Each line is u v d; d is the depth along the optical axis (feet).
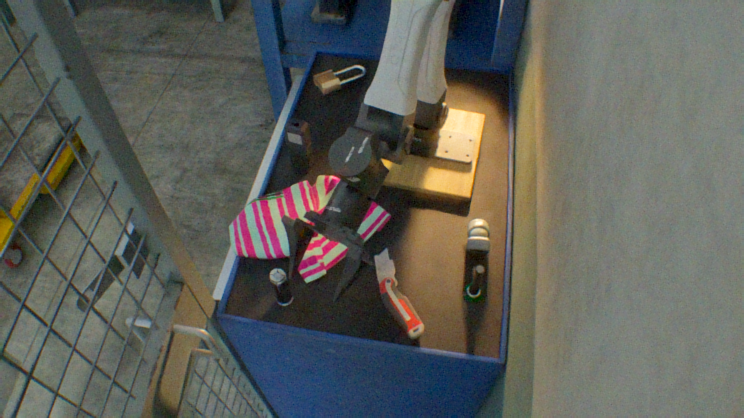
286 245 3.007
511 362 2.525
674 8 1.043
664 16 1.100
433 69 2.837
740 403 0.634
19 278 6.587
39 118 7.790
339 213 2.473
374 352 2.779
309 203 3.207
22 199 6.684
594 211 1.529
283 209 3.212
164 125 8.178
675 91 1.020
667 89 1.064
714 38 0.851
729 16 0.794
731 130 0.775
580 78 1.878
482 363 2.651
